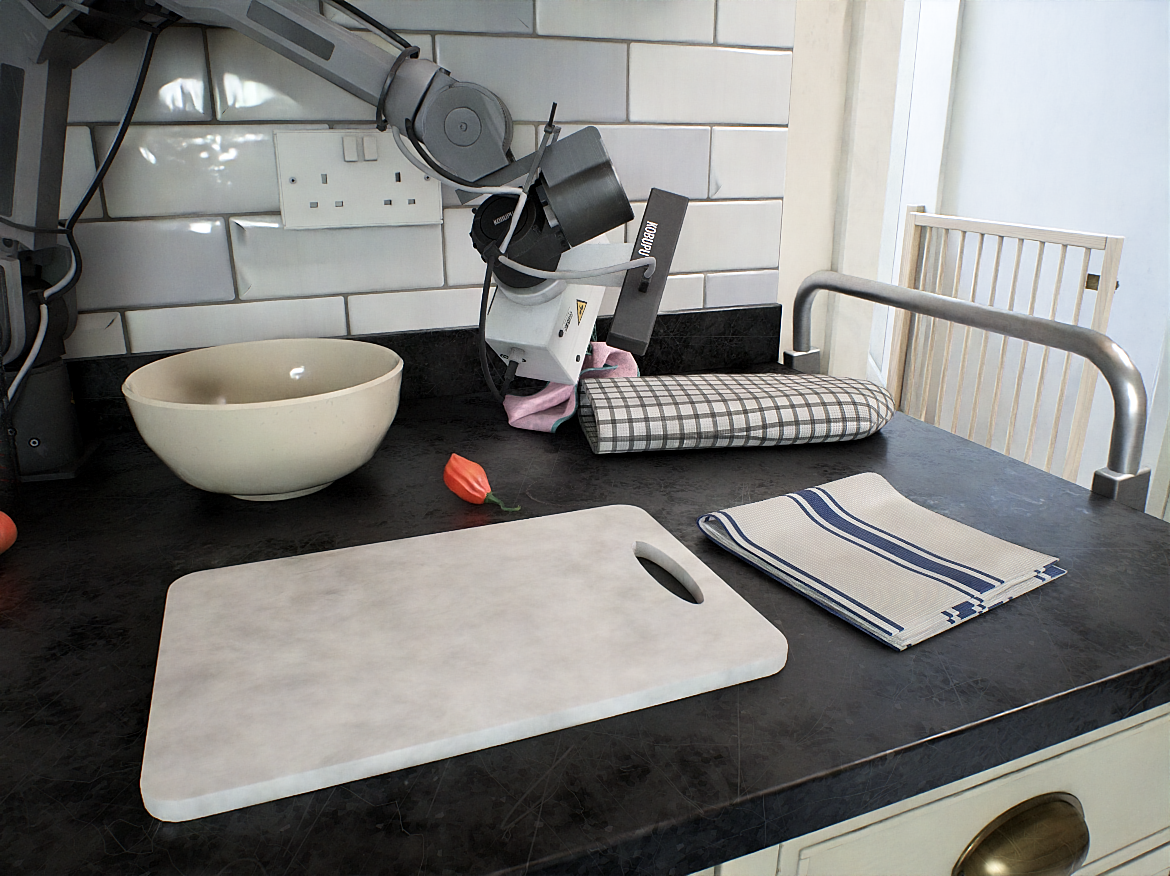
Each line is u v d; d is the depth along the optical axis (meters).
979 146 2.378
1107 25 1.968
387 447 0.726
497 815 0.326
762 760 0.355
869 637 0.444
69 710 0.384
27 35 0.550
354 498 0.621
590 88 0.842
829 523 0.564
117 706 0.387
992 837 0.457
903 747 0.363
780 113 0.927
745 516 0.552
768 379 0.775
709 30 0.868
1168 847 0.552
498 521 0.583
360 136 0.745
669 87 0.872
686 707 0.389
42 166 0.596
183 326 0.771
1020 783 0.458
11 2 0.538
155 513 0.594
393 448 0.723
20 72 0.563
